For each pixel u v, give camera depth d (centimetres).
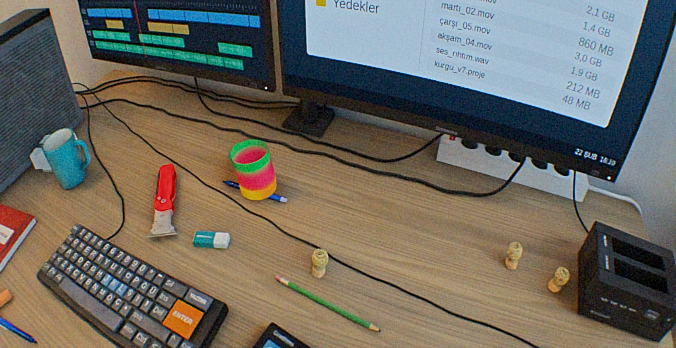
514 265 52.7
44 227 59.5
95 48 82.4
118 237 58.7
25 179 70.0
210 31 64.9
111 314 44.5
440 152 72.0
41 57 69.9
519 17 42.7
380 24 51.7
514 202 64.2
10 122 65.2
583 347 42.2
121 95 97.0
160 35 70.6
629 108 41.1
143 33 72.3
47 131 75.9
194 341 43.6
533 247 56.2
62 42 123.3
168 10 66.1
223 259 56.1
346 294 51.6
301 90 63.9
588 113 44.6
